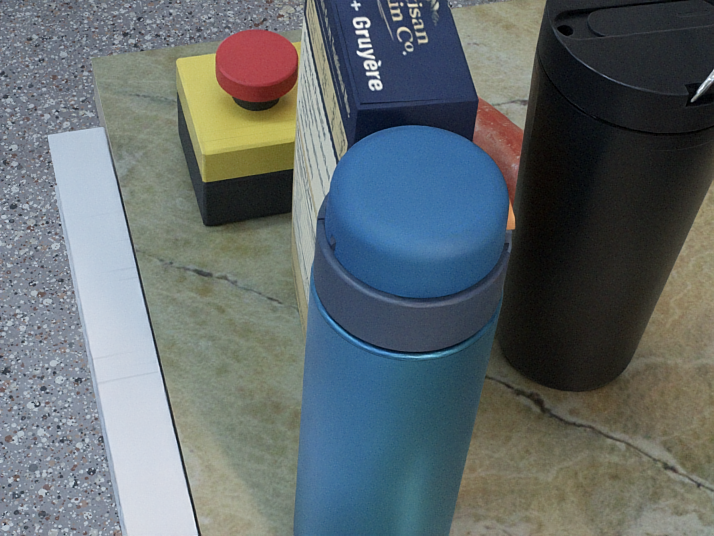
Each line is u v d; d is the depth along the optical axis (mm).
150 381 683
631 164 556
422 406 502
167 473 653
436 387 495
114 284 718
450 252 449
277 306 712
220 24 2202
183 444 659
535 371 680
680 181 567
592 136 552
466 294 464
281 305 712
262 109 719
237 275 723
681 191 573
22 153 2011
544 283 631
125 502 642
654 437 677
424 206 455
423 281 455
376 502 550
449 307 463
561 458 667
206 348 694
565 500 653
